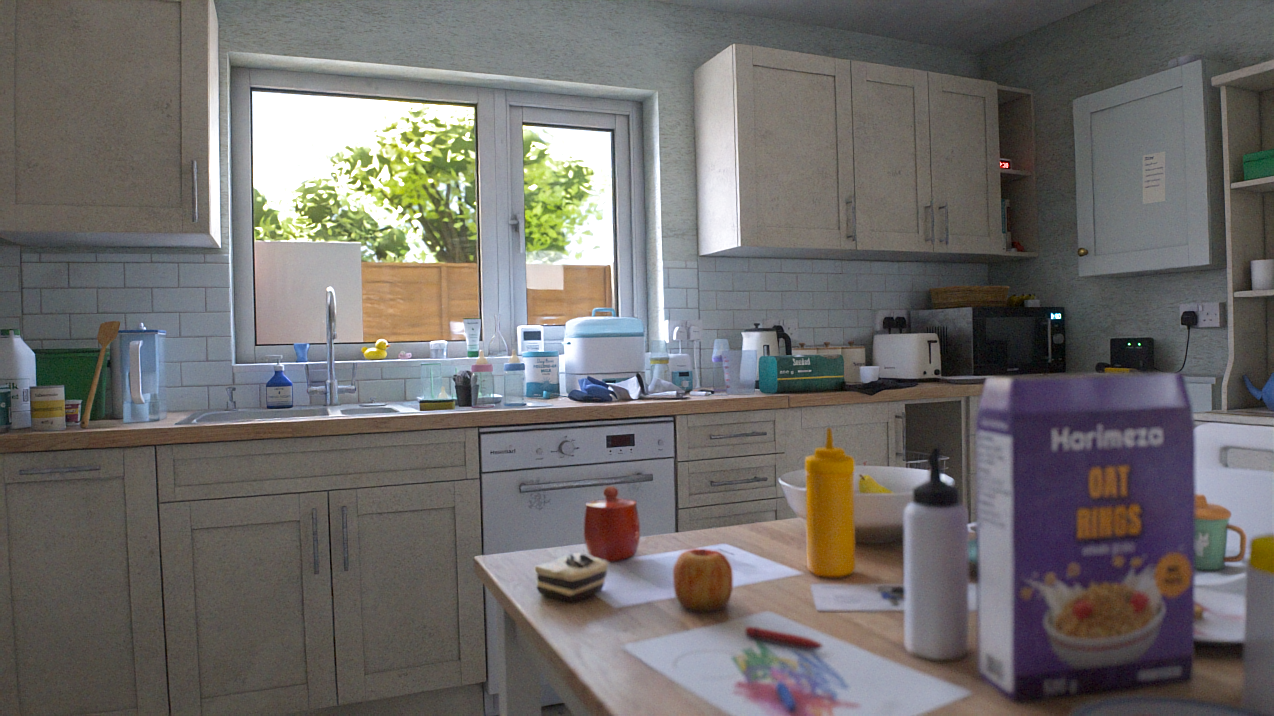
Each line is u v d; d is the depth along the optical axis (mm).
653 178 3193
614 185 3263
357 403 2704
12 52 2059
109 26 2154
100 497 1926
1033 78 3485
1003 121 3621
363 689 2153
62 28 2110
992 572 757
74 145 2126
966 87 3294
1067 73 3325
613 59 3062
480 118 3023
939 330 3367
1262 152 2439
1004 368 3228
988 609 765
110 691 1931
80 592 1908
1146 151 2805
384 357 2784
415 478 2206
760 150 2932
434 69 2815
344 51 2696
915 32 3495
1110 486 733
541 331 2993
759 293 3293
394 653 2192
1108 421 733
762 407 2594
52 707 1882
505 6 2904
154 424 2052
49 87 2101
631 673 827
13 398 1968
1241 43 2670
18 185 2076
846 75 3066
